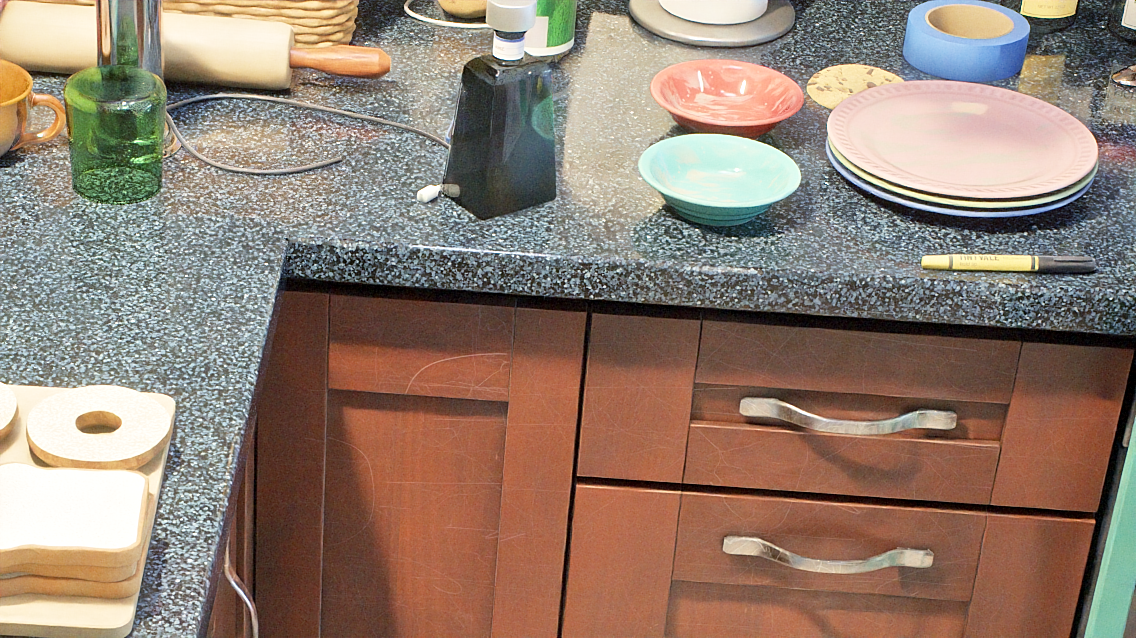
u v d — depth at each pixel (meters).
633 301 2.242
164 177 2.311
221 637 2.215
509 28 2.193
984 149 2.360
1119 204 2.342
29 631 1.752
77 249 2.197
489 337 2.302
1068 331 2.286
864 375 2.299
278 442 2.376
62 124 2.331
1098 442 2.320
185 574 1.822
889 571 2.409
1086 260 2.222
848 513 2.377
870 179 2.299
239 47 2.426
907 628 2.452
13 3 2.448
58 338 2.077
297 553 2.442
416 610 2.478
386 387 2.337
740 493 2.380
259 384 2.071
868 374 2.298
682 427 2.339
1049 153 2.355
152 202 2.272
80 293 2.137
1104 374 2.283
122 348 2.069
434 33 2.587
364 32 2.582
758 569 2.417
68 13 2.439
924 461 2.342
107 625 1.749
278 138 2.384
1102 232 2.297
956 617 2.442
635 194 2.323
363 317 2.300
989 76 2.541
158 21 2.284
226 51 2.427
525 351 2.307
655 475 2.369
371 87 2.480
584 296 2.241
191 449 1.953
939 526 2.379
